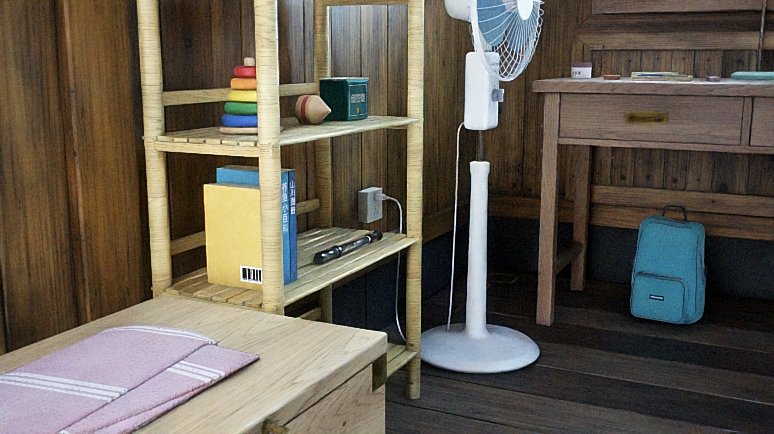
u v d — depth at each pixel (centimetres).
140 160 150.7
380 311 247.9
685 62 276.6
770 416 189.1
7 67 123.6
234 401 95.5
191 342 108.7
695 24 271.0
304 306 207.4
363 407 115.0
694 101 222.3
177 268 162.7
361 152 228.1
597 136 235.4
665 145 227.6
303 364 106.9
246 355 105.7
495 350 220.0
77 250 137.9
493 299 279.2
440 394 201.2
